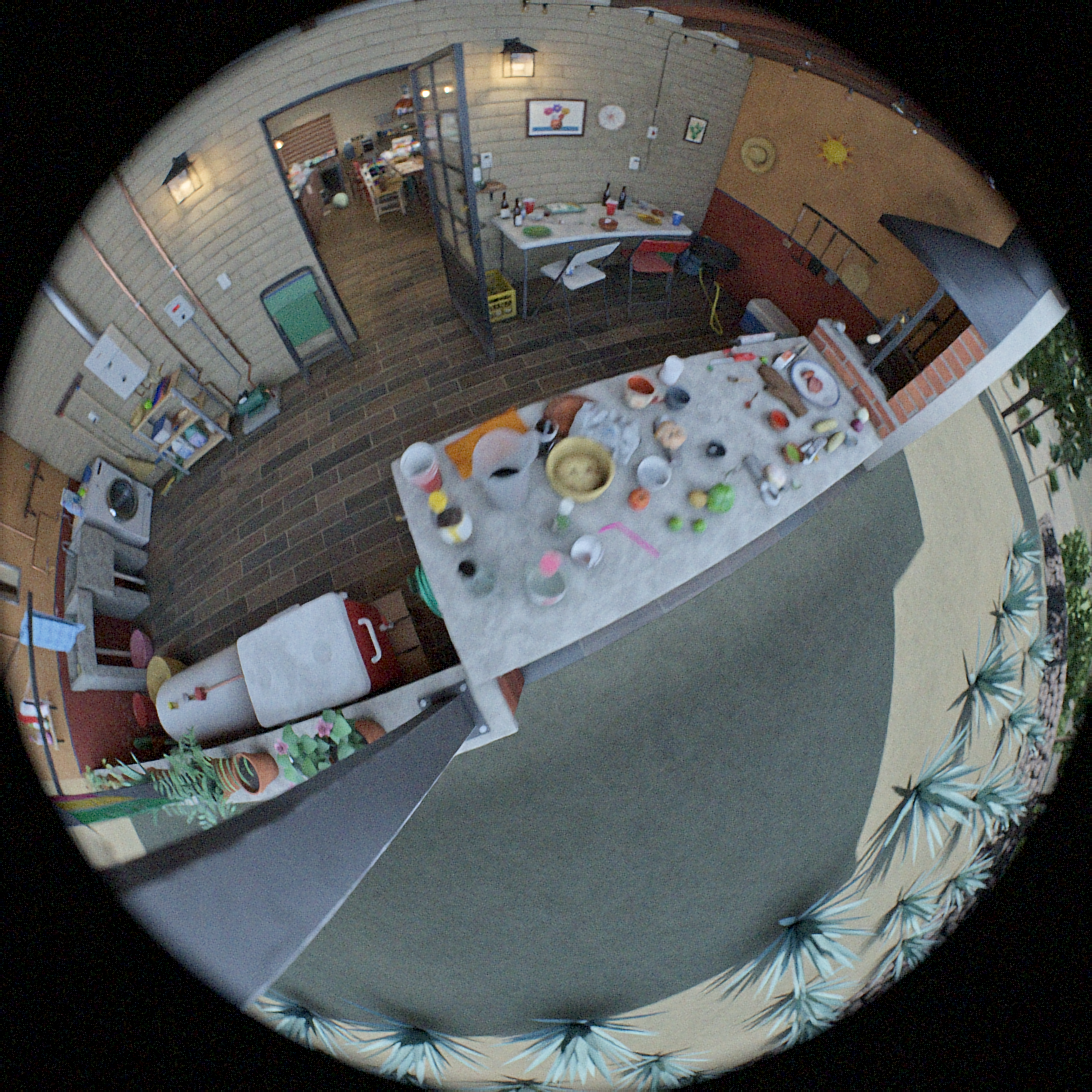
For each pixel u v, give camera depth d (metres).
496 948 1.081
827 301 1.762
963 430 2.656
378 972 0.835
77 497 0.922
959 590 1.859
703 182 1.863
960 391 1.005
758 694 1.659
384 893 1.185
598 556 0.879
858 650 1.723
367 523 1.886
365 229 3.097
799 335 2.227
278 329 1.732
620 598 0.917
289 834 0.150
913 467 2.242
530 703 1.643
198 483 1.937
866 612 1.803
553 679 1.683
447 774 1.504
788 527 1.965
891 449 1.824
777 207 1.564
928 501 2.137
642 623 1.774
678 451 1.010
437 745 0.547
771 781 1.484
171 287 0.856
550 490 1.001
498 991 0.881
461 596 0.905
